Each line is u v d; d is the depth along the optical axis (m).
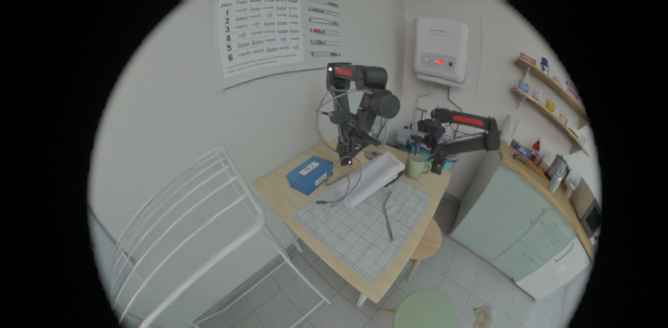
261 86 0.451
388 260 0.377
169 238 0.375
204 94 0.299
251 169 0.624
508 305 0.580
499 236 0.721
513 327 0.401
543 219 0.381
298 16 0.302
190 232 0.471
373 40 0.642
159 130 0.216
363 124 0.373
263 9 0.194
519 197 0.514
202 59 0.205
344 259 0.386
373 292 0.321
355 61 0.680
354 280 0.345
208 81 0.281
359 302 0.689
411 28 0.671
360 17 0.464
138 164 0.177
